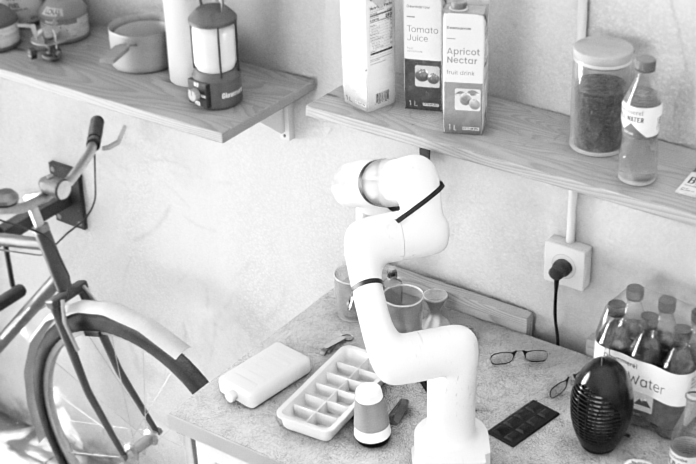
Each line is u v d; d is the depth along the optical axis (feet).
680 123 8.053
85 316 10.135
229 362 11.313
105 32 10.234
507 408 8.572
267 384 8.633
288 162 9.962
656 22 7.844
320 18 9.206
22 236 10.209
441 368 7.544
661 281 8.620
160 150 10.654
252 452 8.271
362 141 9.494
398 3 8.809
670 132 8.118
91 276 11.834
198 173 10.534
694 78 7.877
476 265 9.405
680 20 7.755
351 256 7.622
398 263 9.798
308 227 10.134
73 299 12.134
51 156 11.447
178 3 9.066
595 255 8.812
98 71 9.631
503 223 9.115
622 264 8.726
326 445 8.301
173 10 9.111
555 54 8.324
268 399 8.688
